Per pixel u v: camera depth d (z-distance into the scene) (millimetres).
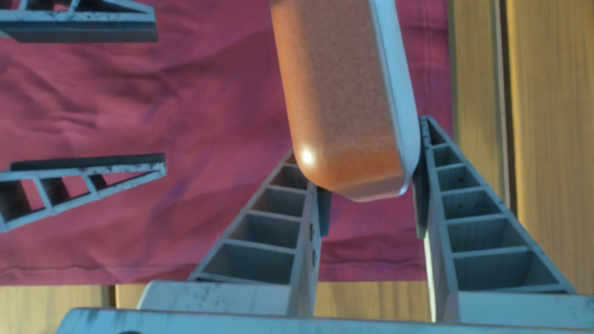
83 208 234
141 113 227
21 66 241
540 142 190
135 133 228
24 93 241
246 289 82
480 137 194
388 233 202
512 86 193
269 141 213
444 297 89
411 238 200
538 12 189
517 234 95
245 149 216
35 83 239
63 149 236
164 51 224
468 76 195
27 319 243
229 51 217
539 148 190
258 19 214
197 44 220
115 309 63
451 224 98
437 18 197
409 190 200
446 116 196
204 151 220
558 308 75
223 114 218
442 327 57
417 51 199
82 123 234
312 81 79
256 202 109
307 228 99
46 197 107
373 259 204
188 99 221
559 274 85
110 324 60
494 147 193
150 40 124
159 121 225
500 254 90
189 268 222
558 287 82
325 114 78
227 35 217
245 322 59
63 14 107
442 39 196
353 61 78
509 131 202
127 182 112
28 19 106
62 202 114
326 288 209
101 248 233
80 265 235
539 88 189
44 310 241
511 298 77
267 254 96
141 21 113
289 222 103
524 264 92
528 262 92
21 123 242
